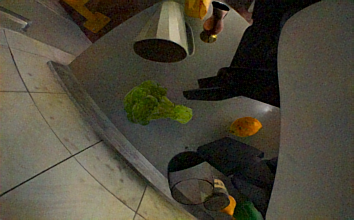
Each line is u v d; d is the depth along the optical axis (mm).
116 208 231
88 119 350
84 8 839
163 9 293
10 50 226
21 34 286
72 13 1126
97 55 411
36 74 286
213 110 415
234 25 369
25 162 150
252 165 72
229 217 475
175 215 355
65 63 468
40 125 221
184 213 400
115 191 268
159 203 351
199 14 346
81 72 423
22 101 208
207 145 108
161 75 410
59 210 142
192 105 417
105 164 311
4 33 219
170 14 287
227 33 375
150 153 448
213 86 74
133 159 386
